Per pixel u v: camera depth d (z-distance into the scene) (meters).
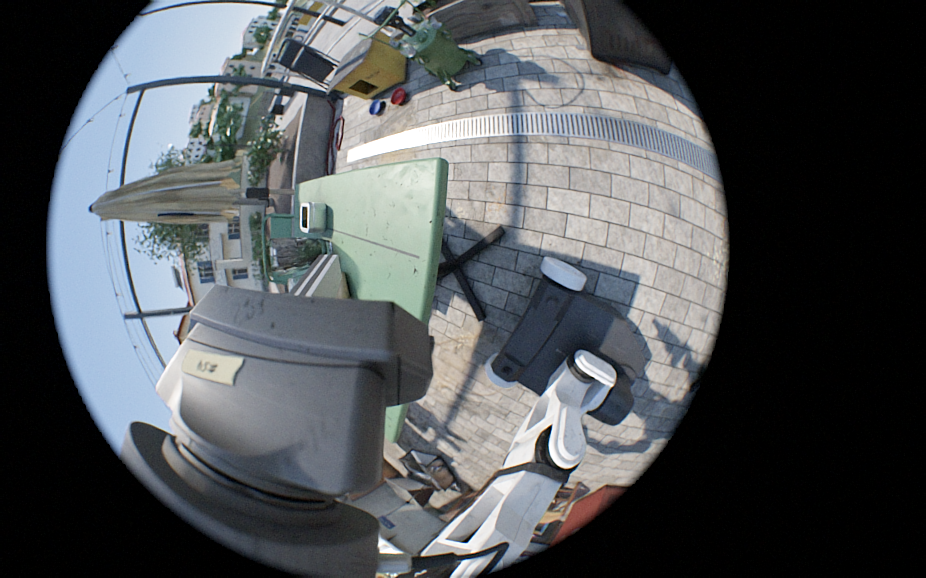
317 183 0.546
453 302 1.061
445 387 1.108
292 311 0.064
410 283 0.292
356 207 0.388
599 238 0.476
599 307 0.388
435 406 1.175
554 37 0.330
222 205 0.934
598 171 0.439
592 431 0.296
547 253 0.666
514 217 0.774
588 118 0.404
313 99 1.866
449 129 0.967
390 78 1.098
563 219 0.598
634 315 0.318
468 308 0.988
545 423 0.223
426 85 1.026
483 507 0.099
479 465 0.798
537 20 0.333
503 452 0.689
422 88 1.055
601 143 0.395
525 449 0.184
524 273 0.753
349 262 0.426
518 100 0.638
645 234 0.292
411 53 0.627
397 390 0.062
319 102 1.927
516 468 0.146
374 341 0.055
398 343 0.056
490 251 0.880
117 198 0.376
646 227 0.286
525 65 0.537
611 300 0.424
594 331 0.387
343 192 0.426
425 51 0.621
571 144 0.508
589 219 0.506
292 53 1.125
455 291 1.049
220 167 0.905
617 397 0.174
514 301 0.791
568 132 0.503
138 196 0.506
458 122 0.914
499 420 0.776
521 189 0.731
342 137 1.884
